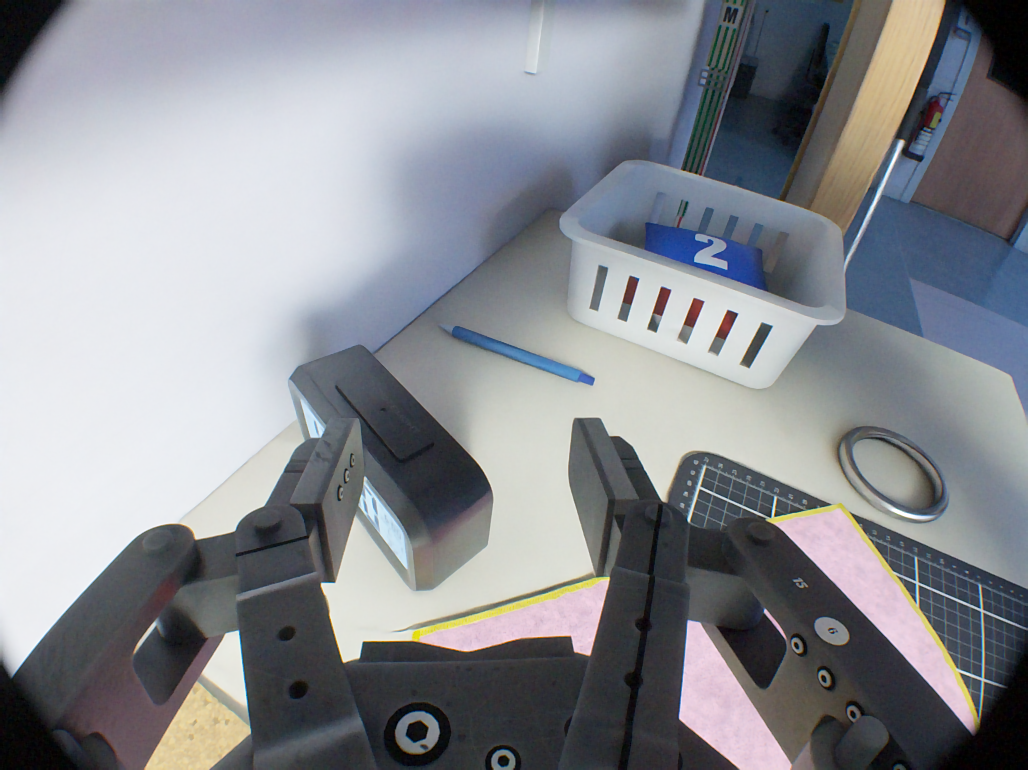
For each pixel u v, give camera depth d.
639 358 0.425
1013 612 0.270
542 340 0.430
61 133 0.154
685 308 0.388
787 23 5.237
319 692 0.057
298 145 0.256
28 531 0.193
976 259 3.000
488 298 0.468
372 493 0.241
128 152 0.180
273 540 0.086
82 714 0.057
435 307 0.450
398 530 0.232
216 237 0.234
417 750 0.056
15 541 0.187
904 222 3.273
